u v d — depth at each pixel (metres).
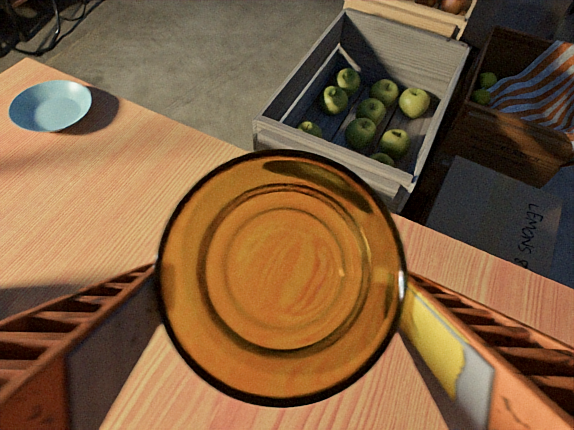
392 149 0.844
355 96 1.005
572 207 1.558
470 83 1.103
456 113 1.111
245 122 1.728
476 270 0.509
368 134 0.853
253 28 2.150
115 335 0.093
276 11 2.261
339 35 0.947
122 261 0.487
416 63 0.921
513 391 0.069
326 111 0.936
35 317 0.088
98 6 2.179
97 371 0.085
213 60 1.967
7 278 0.467
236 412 0.400
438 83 0.932
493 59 1.324
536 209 0.895
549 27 1.609
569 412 0.069
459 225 0.857
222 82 1.874
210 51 2.008
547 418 0.061
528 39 1.234
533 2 1.495
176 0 2.264
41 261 0.481
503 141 1.057
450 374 0.091
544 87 1.256
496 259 0.520
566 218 1.525
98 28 2.062
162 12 2.185
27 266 0.477
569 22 1.435
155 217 0.527
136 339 0.108
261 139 0.683
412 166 0.858
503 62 1.316
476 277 0.503
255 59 1.992
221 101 1.797
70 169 0.565
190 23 2.141
